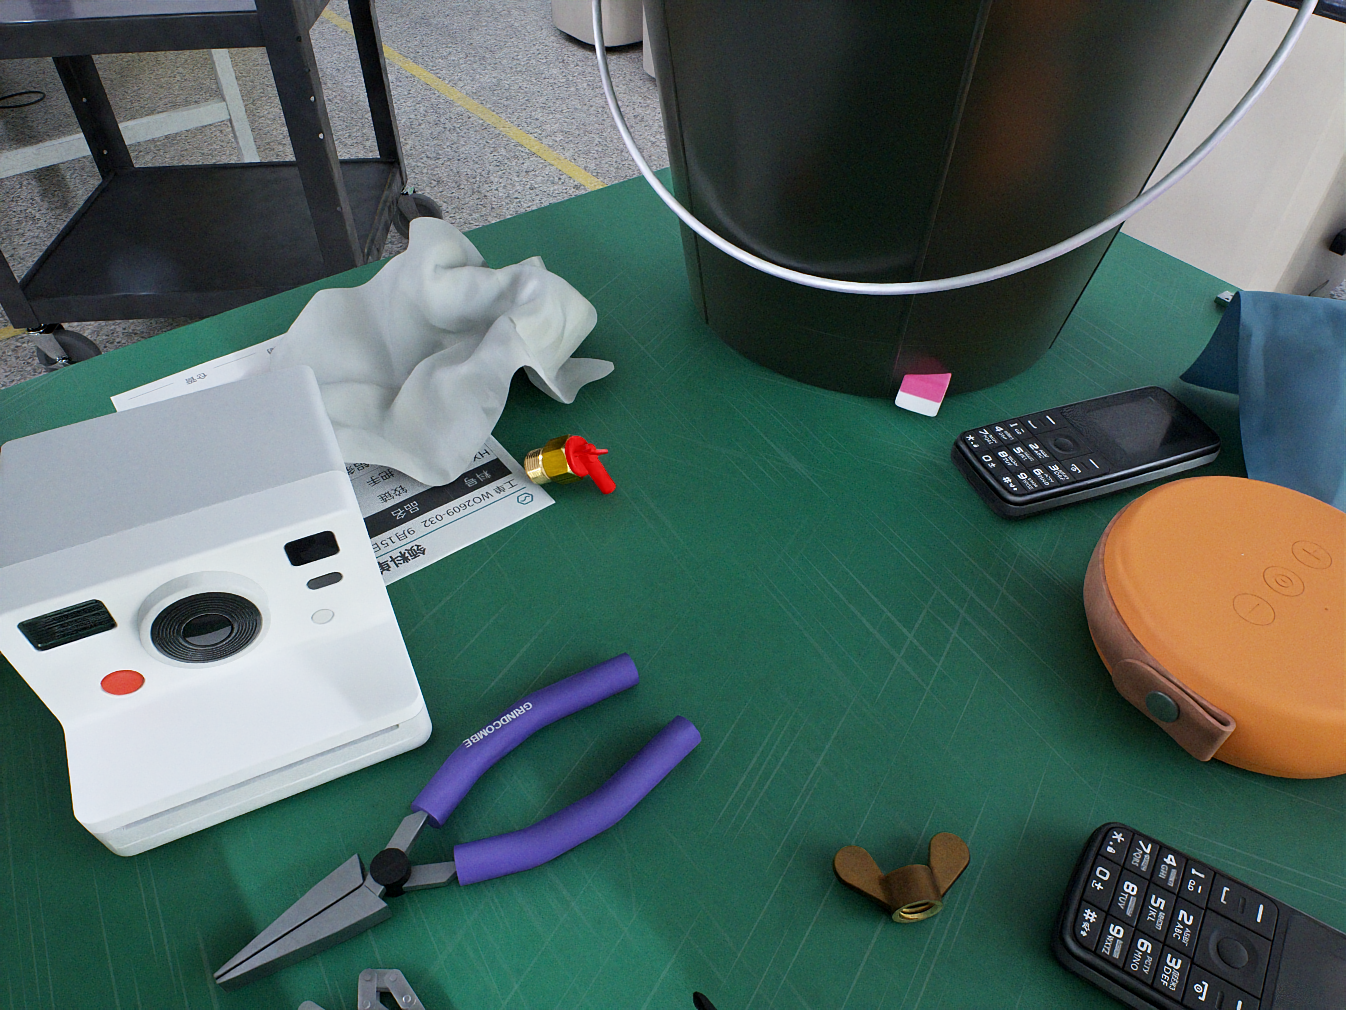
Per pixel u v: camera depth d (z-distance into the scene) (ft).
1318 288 6.387
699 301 1.732
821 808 1.055
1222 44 1.253
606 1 9.848
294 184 6.490
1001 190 1.253
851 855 0.982
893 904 0.940
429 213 7.033
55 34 4.344
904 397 1.542
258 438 1.037
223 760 0.963
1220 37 1.210
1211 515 1.207
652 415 1.556
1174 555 1.154
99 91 6.256
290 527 0.937
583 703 1.121
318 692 1.018
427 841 1.017
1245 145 5.479
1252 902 0.922
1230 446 1.528
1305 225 5.545
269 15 4.376
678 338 1.719
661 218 2.053
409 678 1.038
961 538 1.364
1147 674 1.075
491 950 0.935
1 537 0.918
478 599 1.266
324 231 5.209
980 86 1.128
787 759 1.099
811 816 1.047
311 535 0.956
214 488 0.972
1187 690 1.052
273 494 0.965
